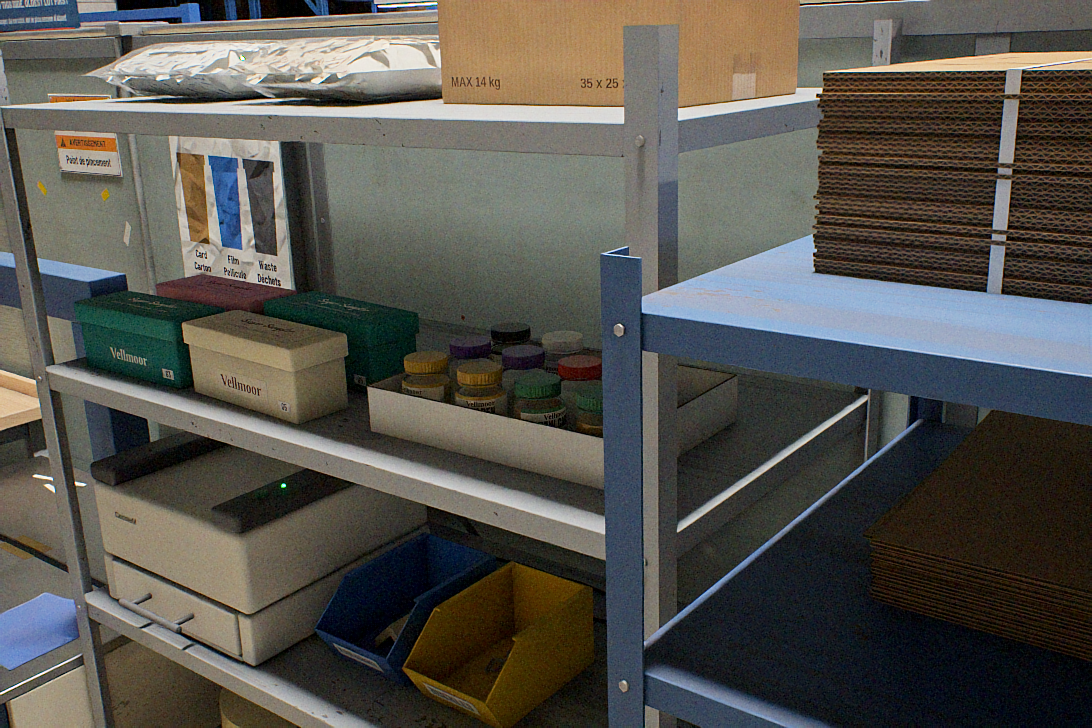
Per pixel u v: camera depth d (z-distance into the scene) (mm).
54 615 2015
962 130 798
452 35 1286
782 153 1494
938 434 1371
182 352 1575
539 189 1764
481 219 1856
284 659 1622
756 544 1679
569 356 1358
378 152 1966
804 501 1608
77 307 1687
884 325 734
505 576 1632
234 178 2235
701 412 1302
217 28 2183
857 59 1400
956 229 816
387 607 1701
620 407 821
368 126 1140
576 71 1181
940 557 916
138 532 1704
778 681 862
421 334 1842
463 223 1883
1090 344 675
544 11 1189
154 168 2398
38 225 2764
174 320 1554
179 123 1336
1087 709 816
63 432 1769
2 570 2200
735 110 1050
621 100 1152
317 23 2007
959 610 932
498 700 1412
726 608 973
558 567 1875
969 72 785
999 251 800
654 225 952
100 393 1616
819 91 1322
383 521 1763
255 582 1570
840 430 1388
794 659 891
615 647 885
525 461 1243
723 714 839
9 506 2510
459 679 1549
